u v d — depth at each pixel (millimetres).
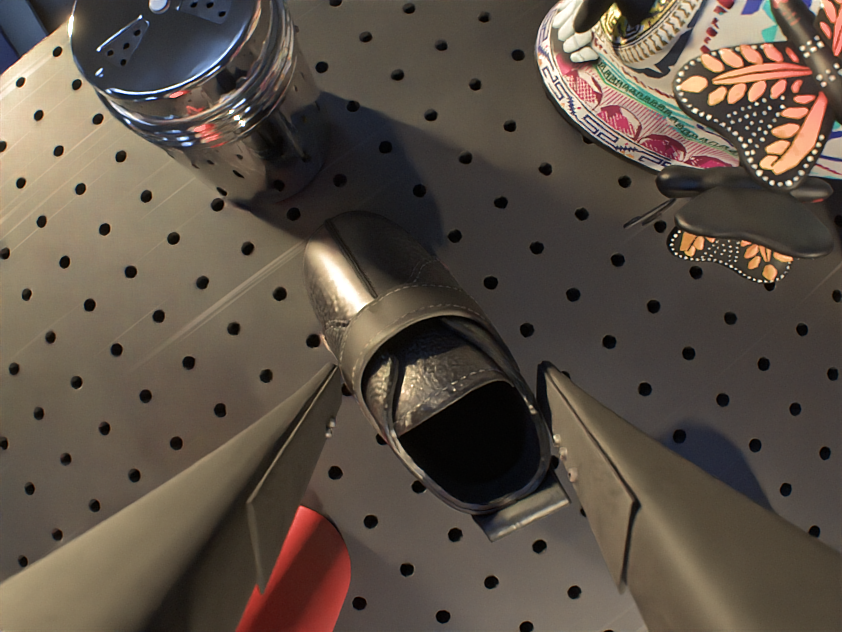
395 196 226
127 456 219
